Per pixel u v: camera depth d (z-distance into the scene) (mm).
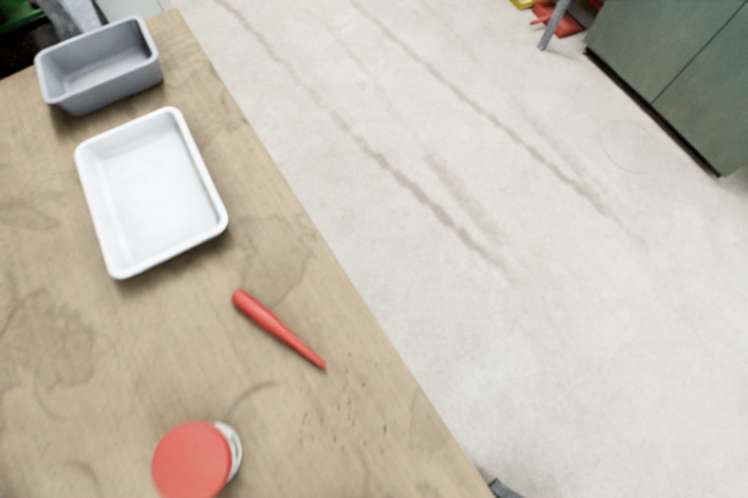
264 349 423
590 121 1631
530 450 1120
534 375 1206
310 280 456
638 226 1444
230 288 446
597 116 1645
